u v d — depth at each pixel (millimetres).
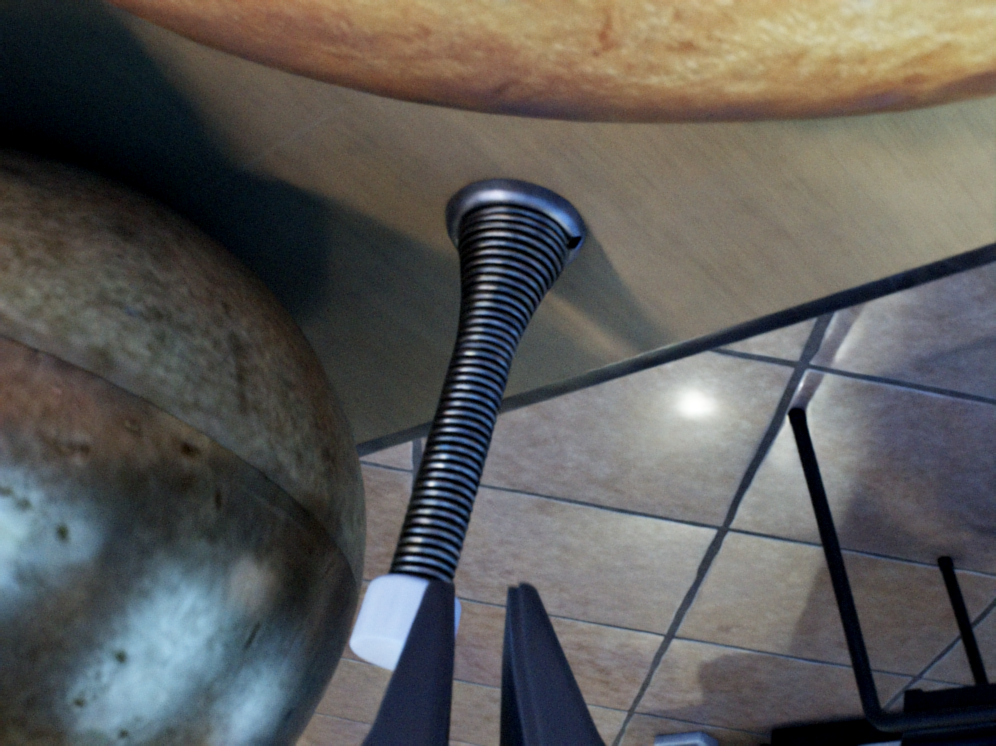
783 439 1663
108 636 172
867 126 197
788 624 2154
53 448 169
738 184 213
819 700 2435
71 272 181
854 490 1742
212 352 190
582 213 227
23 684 167
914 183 205
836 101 136
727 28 127
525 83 139
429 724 119
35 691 168
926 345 1442
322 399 214
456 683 2695
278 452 196
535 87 139
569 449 1780
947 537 1809
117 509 173
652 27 129
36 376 171
